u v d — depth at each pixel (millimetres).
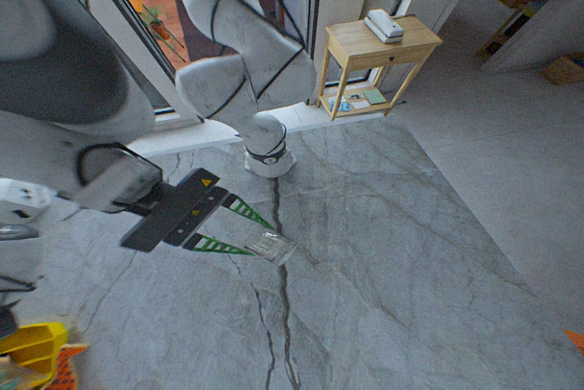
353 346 460
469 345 457
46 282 525
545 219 1424
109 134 191
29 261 311
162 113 1729
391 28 1087
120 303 503
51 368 449
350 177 641
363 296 501
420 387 429
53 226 588
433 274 520
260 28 273
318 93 1795
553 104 1876
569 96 1915
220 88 299
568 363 442
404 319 480
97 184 148
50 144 165
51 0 98
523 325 472
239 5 258
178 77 294
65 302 505
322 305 495
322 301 498
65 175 169
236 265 536
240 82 299
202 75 289
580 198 1486
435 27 1405
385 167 655
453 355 450
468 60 2155
